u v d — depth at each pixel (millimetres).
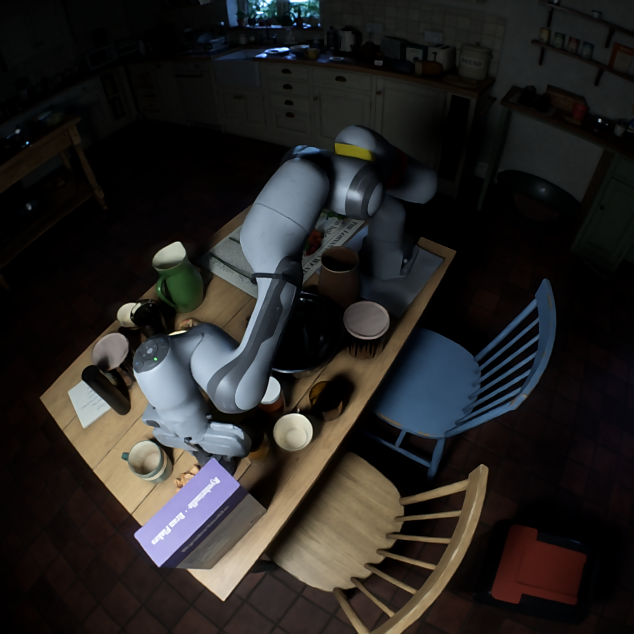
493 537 910
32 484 1419
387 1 2232
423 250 1217
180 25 3421
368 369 955
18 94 2891
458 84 1996
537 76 2032
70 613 1051
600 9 1395
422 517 805
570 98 1823
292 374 860
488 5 1857
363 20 2463
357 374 947
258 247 546
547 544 817
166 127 3989
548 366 1748
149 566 1233
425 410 1177
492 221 2525
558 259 2261
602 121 1684
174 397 535
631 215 1814
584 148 2164
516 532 862
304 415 883
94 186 2655
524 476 1407
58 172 3586
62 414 886
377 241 1048
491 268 2216
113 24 3590
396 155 756
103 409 889
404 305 1070
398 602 1139
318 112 2805
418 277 1139
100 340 903
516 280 2144
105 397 804
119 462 806
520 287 2106
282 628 1093
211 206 2755
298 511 994
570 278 2144
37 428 1618
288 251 550
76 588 1130
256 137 3474
